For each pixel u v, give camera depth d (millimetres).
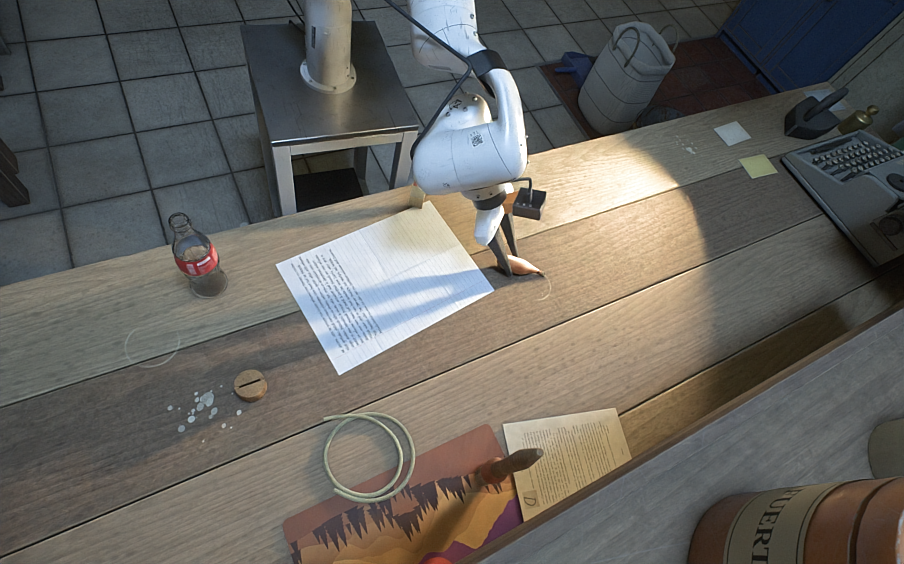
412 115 1135
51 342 658
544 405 769
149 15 2170
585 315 862
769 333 934
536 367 796
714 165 1123
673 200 1041
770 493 229
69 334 667
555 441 743
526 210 714
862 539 166
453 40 571
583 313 866
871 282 1060
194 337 701
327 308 764
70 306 684
